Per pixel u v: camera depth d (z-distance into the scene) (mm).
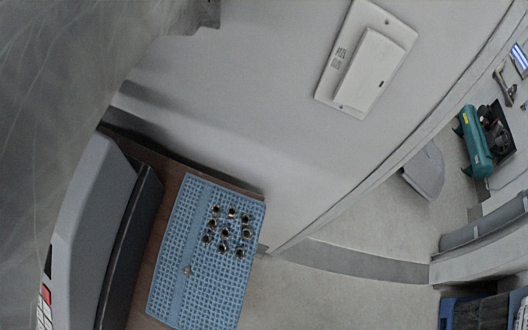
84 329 153
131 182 275
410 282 1314
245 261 372
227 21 201
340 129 282
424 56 161
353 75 193
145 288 310
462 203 1789
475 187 1979
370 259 1357
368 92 206
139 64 278
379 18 147
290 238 811
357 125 267
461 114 2161
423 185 1436
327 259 1315
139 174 300
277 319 1102
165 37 231
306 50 207
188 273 333
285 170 409
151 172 317
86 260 175
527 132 1088
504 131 1446
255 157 402
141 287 308
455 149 2160
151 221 348
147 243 347
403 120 232
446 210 1688
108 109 423
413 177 1457
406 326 1149
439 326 1130
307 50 206
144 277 318
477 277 998
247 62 239
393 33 152
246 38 213
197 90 298
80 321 148
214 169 497
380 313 1188
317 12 171
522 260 554
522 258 524
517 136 1274
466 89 156
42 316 108
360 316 1168
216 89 287
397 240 1455
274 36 204
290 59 221
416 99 202
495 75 1708
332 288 1234
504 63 1486
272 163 402
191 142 427
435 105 195
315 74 227
